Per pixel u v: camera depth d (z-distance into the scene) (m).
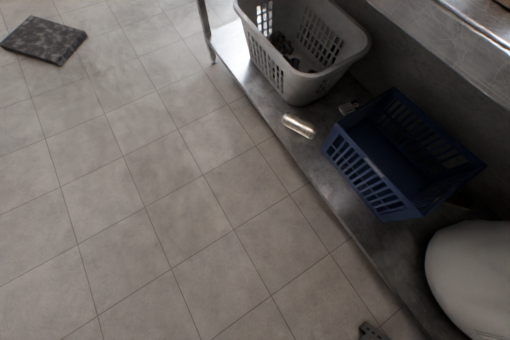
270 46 0.808
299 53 1.155
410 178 0.894
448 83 0.790
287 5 1.065
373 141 0.957
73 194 1.070
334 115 1.015
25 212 1.037
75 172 1.112
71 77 1.341
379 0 0.296
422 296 0.746
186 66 1.382
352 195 0.874
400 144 0.961
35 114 1.239
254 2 0.983
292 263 0.961
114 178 1.102
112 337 0.861
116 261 0.959
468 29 0.236
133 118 1.235
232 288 0.923
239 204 1.057
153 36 1.480
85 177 1.103
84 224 1.017
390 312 0.897
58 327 0.874
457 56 0.254
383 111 0.901
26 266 0.953
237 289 0.922
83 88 1.311
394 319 0.888
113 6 1.585
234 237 1.001
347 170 0.905
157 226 1.016
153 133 1.200
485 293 0.567
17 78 1.331
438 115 0.873
